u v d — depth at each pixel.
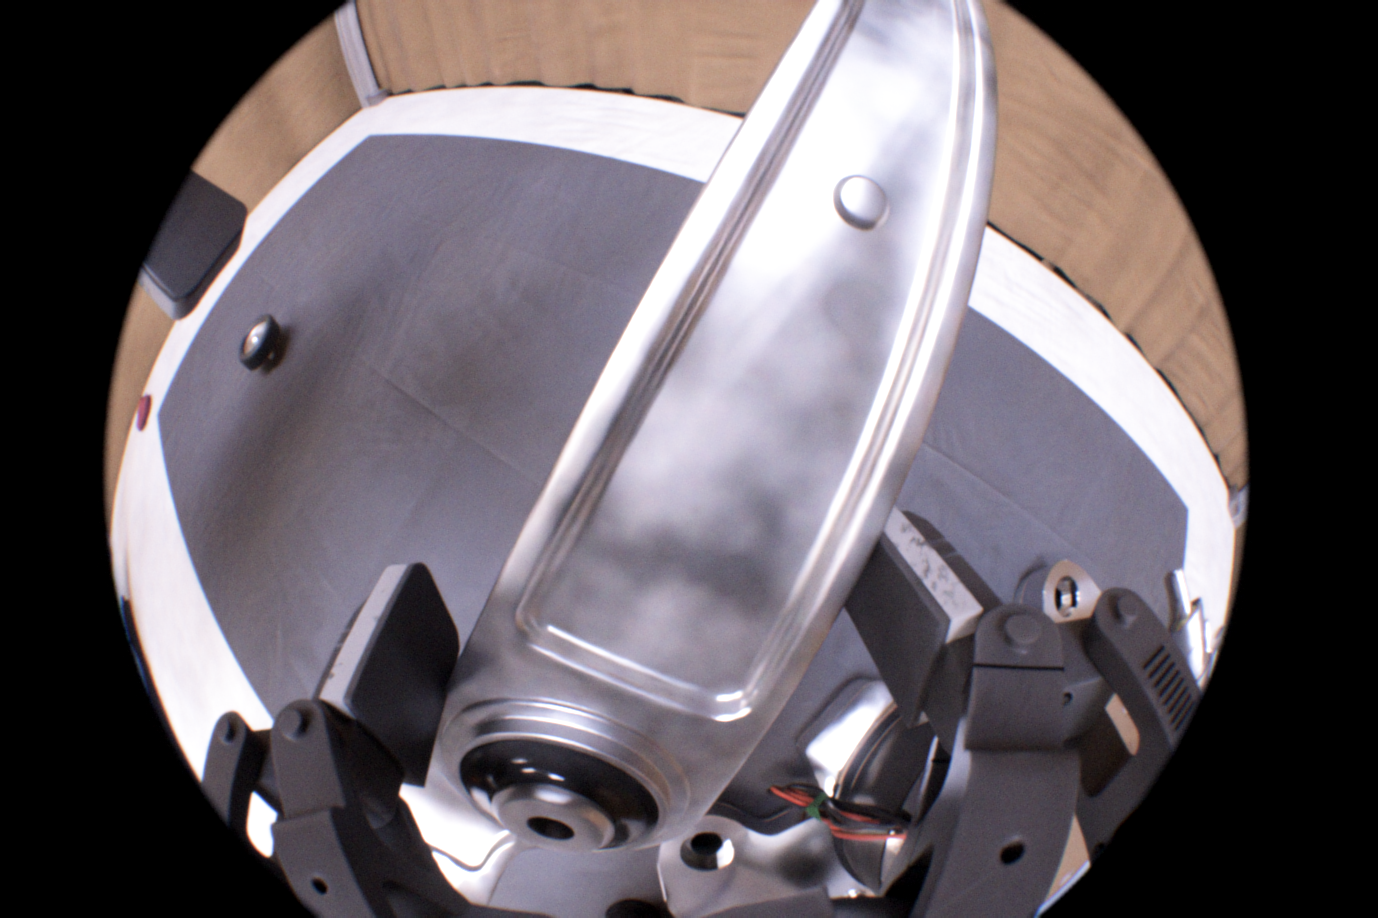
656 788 0.075
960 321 0.058
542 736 0.072
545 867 0.225
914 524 0.076
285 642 0.278
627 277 0.376
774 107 0.051
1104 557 0.276
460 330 0.367
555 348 0.354
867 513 0.066
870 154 0.056
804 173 0.057
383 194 0.465
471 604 0.291
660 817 0.078
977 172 0.051
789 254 0.061
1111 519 0.286
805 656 0.073
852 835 0.136
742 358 0.065
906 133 0.054
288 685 0.265
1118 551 0.276
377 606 0.068
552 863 0.227
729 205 0.055
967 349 0.345
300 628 0.283
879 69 0.051
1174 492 0.286
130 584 0.282
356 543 0.307
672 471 0.069
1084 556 0.279
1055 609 0.232
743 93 0.449
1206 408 0.279
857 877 0.183
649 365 0.061
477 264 0.394
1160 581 0.258
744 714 0.076
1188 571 0.253
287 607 0.288
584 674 0.074
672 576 0.074
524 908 0.209
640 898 0.216
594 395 0.062
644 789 0.075
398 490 0.320
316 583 0.296
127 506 0.335
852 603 0.082
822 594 0.070
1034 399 0.328
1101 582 0.269
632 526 0.072
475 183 0.446
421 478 0.322
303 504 0.319
